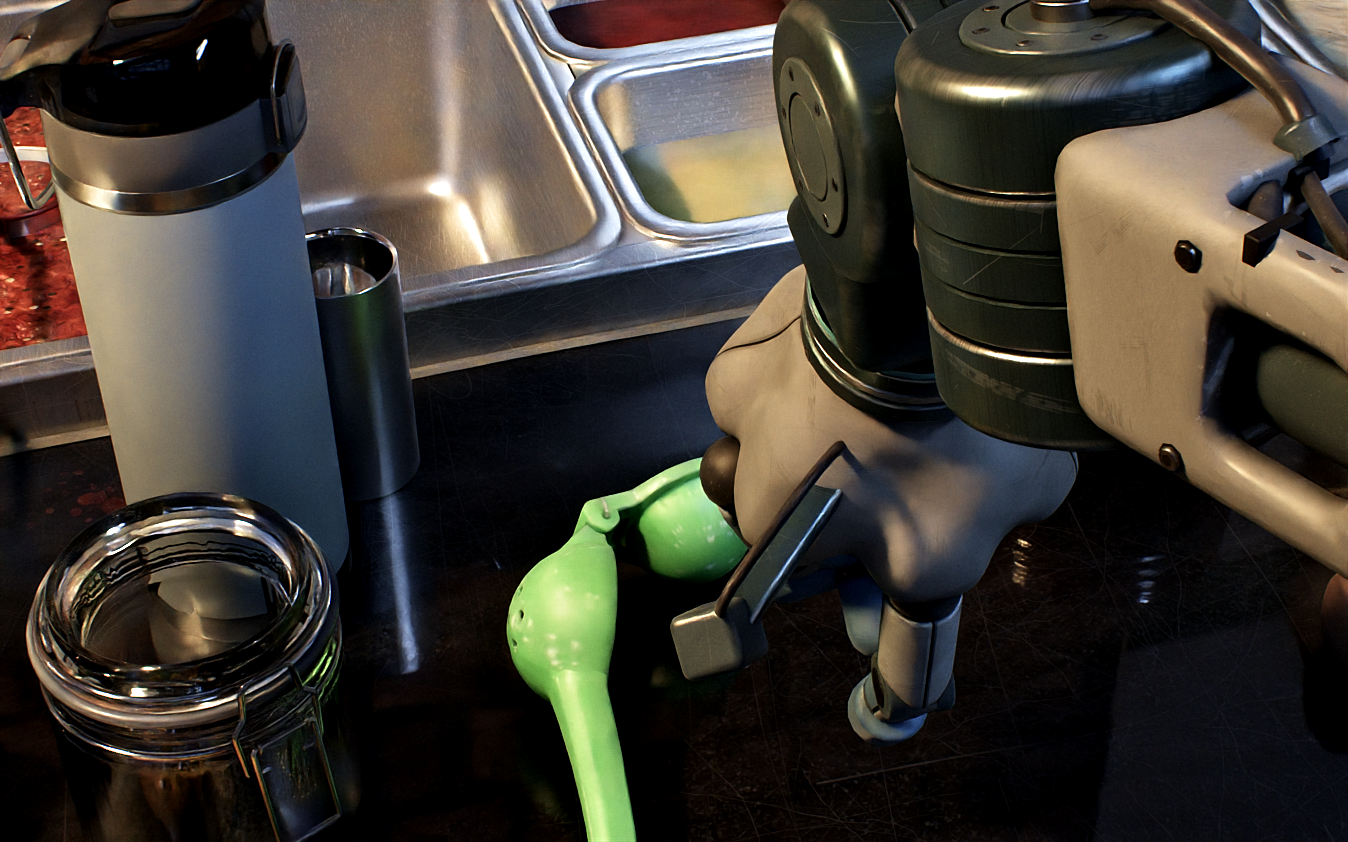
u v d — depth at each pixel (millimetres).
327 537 833
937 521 616
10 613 863
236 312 747
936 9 494
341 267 891
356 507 907
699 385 966
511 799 785
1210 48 414
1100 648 838
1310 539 393
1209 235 386
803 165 525
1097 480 912
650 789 787
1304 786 783
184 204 715
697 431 941
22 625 858
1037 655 835
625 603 861
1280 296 376
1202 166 396
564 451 933
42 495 917
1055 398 440
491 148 1206
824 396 607
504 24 1139
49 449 940
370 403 880
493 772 795
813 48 496
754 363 641
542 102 1079
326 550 835
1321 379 388
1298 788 782
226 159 714
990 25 439
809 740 804
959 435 604
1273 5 1236
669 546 830
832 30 492
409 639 848
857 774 791
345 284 896
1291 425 401
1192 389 403
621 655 839
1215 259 386
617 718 814
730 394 647
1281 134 398
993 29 437
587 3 1246
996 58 426
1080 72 411
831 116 497
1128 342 413
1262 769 790
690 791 786
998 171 422
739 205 1076
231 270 737
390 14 1222
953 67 426
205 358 753
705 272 988
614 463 926
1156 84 409
